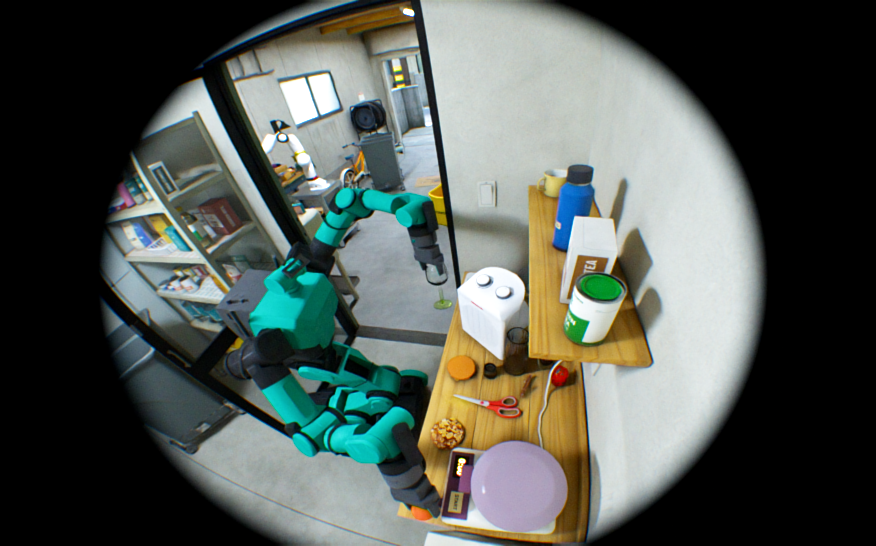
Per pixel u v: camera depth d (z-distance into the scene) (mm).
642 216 518
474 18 719
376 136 4325
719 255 289
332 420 724
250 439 1688
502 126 940
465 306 996
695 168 333
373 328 2311
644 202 508
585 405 817
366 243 3391
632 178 566
